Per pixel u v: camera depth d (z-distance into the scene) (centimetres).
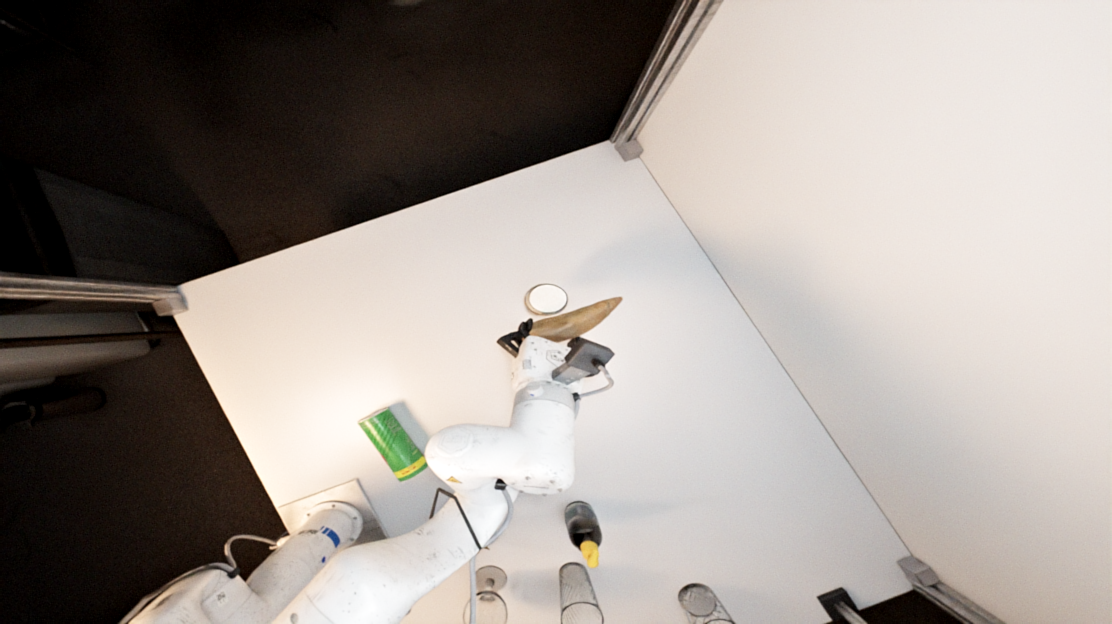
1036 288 34.0
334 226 171.4
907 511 69.1
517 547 76.0
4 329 115.9
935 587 71.8
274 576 56.3
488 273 81.5
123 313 153.7
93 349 136.3
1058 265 31.8
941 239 38.7
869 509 76.5
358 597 28.0
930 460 57.0
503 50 179.5
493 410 78.7
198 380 164.9
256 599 51.3
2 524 159.3
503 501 40.6
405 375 79.4
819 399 74.1
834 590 74.7
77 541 158.6
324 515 72.4
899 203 40.4
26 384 146.8
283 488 77.3
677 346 79.8
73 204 108.9
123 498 160.2
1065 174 28.6
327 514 72.8
